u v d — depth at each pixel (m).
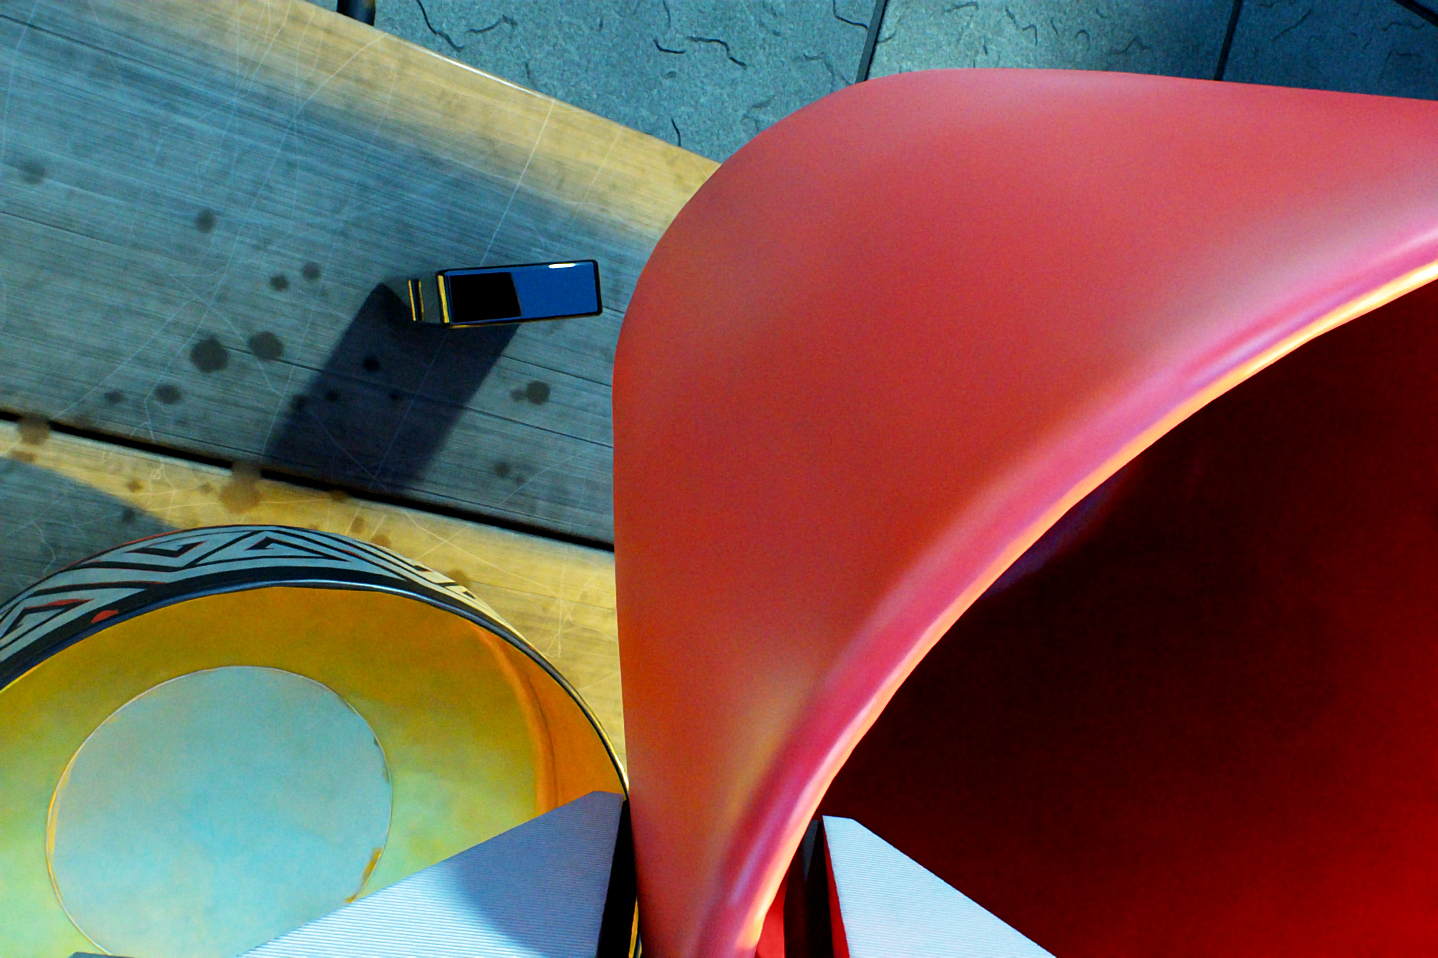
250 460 0.328
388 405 0.341
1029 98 0.115
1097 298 0.075
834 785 0.157
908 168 0.110
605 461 0.368
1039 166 0.096
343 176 0.330
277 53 0.321
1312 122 0.087
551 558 0.365
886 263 0.097
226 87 0.317
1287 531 0.164
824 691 0.071
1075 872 0.155
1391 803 0.146
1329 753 0.153
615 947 0.094
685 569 0.096
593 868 0.096
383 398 0.340
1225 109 0.095
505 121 0.347
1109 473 0.069
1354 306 0.068
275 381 0.329
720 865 0.075
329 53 0.326
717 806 0.077
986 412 0.073
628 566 0.116
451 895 0.090
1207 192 0.080
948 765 0.167
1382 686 0.151
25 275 0.303
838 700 0.071
